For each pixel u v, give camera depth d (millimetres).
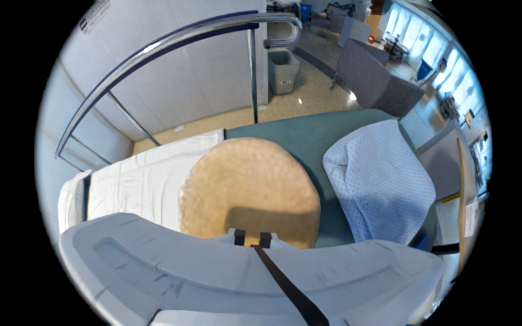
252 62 255
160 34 479
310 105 1354
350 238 220
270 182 184
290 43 222
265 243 99
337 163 256
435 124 1316
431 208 202
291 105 1356
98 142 676
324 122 342
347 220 232
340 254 59
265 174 188
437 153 403
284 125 340
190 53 704
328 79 1581
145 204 258
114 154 906
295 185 183
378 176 249
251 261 53
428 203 162
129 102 808
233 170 189
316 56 1906
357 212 206
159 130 1269
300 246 153
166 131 1293
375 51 822
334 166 268
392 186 236
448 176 309
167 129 1302
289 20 173
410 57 2450
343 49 947
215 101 1186
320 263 52
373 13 2178
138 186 278
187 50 675
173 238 56
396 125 266
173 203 262
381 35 2994
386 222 189
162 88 865
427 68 1237
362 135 234
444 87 1387
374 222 175
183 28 150
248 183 183
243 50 805
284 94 1433
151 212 250
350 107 1350
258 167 191
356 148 218
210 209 168
